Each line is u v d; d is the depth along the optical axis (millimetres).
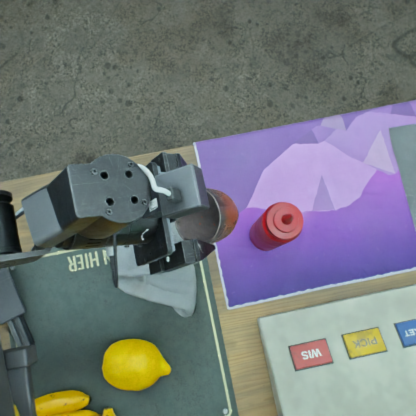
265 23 1763
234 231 718
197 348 685
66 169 329
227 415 669
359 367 631
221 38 1751
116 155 357
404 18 1770
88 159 1666
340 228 720
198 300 697
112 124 1690
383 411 604
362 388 618
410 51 1747
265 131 745
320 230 719
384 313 666
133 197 360
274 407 674
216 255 711
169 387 675
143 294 683
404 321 657
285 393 621
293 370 635
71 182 327
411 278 708
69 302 696
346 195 729
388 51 1746
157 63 1732
